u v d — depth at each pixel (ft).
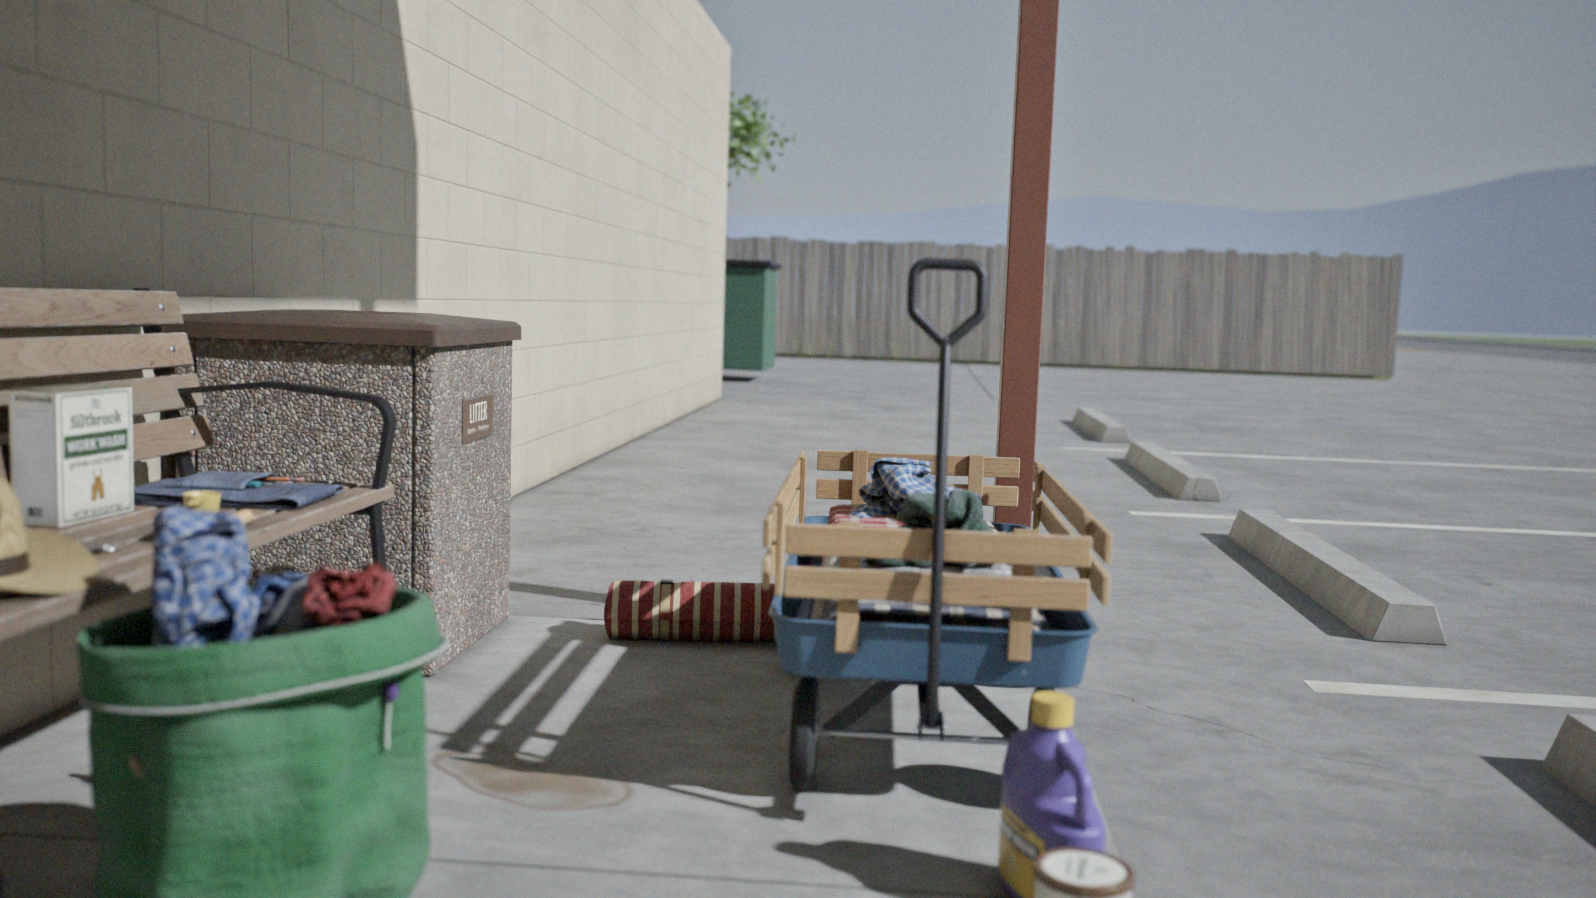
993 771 8.308
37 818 7.126
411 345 9.569
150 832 5.364
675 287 30.653
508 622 11.614
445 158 15.543
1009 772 6.505
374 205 13.586
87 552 6.318
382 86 13.669
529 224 18.983
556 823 7.259
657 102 27.701
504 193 17.789
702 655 10.756
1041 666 7.319
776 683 10.043
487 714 9.080
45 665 8.720
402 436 9.705
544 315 19.941
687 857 6.876
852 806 7.648
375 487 9.179
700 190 33.558
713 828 7.262
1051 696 6.461
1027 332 10.882
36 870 6.508
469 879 6.540
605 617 11.012
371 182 13.489
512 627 11.446
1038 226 10.792
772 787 7.901
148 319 9.044
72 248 8.807
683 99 30.666
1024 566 7.218
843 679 10.212
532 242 19.166
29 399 7.328
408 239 14.521
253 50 11.043
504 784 7.800
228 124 10.693
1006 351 10.910
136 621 5.921
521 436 19.029
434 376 9.660
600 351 23.593
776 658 10.743
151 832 5.354
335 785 5.522
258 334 9.649
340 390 9.228
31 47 8.340
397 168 14.140
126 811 5.469
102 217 9.112
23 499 7.389
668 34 28.576
